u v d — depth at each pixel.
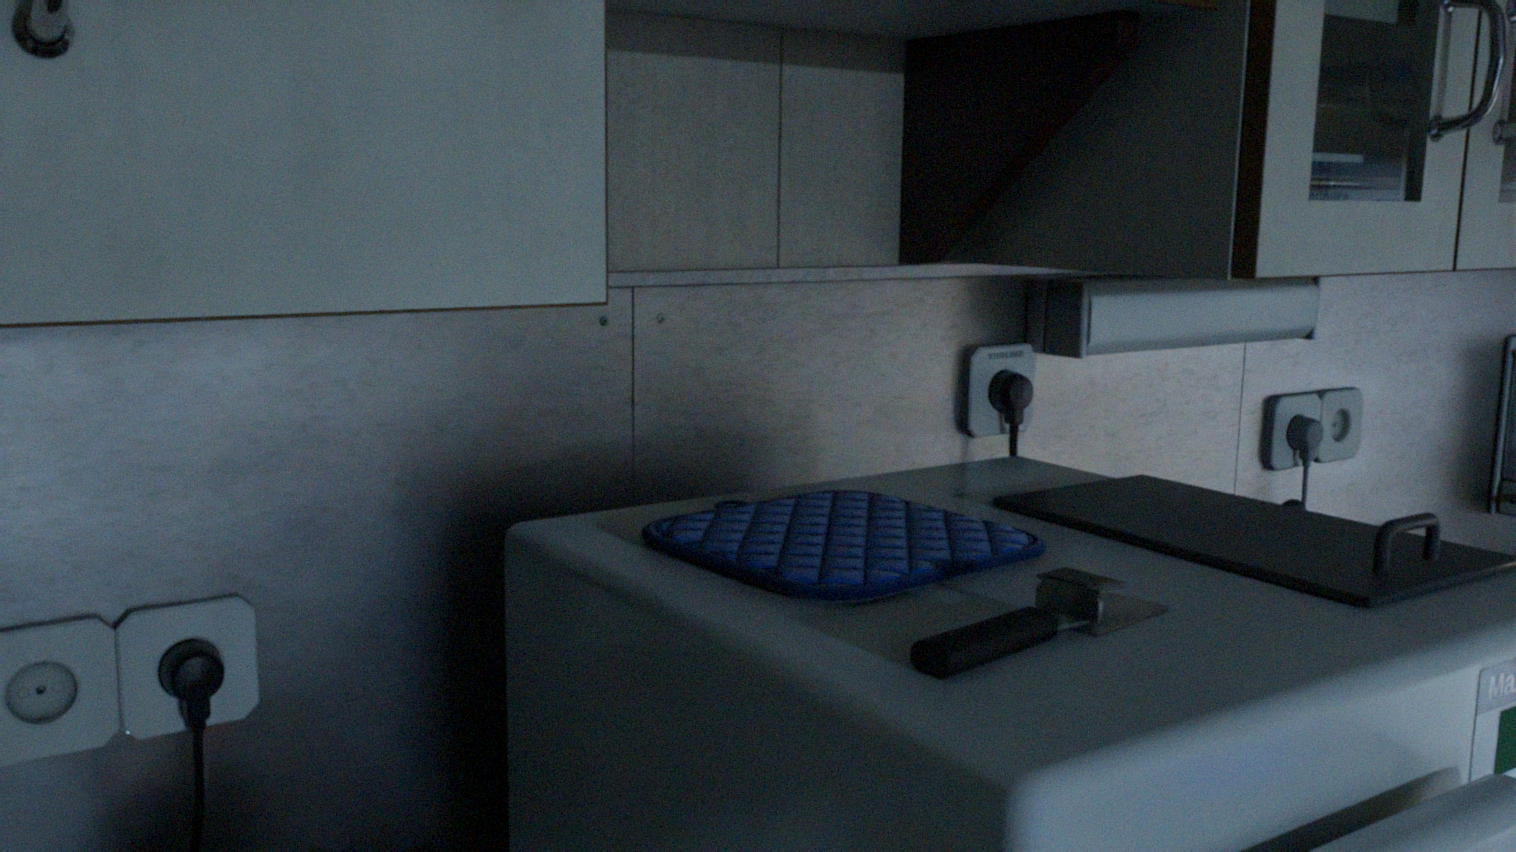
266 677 0.901
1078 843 0.488
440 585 0.962
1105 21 0.955
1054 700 0.551
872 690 0.560
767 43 1.056
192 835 0.859
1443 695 0.622
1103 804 0.493
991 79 1.052
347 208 0.571
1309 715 0.563
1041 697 0.555
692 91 1.024
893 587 0.684
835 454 1.150
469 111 0.595
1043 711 0.539
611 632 0.725
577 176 0.629
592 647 0.746
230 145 0.541
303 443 0.892
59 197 0.510
